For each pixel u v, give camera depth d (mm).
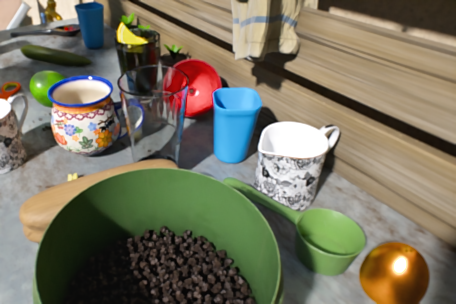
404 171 443
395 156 446
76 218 324
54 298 299
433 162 412
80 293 320
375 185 481
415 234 442
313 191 468
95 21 908
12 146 543
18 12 1598
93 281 330
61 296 318
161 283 343
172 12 769
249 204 304
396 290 339
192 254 359
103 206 345
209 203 346
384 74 427
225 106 553
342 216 413
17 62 891
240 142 525
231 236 343
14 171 555
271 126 478
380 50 422
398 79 415
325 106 508
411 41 393
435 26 448
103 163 564
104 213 350
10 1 1820
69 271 331
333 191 502
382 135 451
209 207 348
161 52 864
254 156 569
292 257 418
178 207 366
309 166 432
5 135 527
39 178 540
